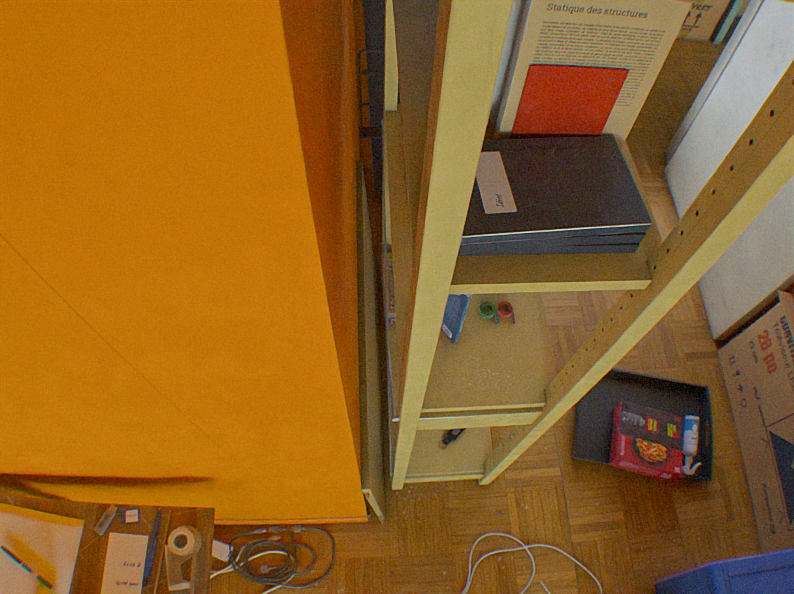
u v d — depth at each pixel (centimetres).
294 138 22.6
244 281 32.6
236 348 41.4
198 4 16.7
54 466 80.0
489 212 54.2
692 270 50.9
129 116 20.7
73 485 95.6
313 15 28.7
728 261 176.6
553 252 57.3
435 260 47.1
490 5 25.9
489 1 25.7
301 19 23.2
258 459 76.4
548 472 161.1
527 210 54.6
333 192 44.5
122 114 20.5
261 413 56.6
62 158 22.3
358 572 145.3
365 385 110.0
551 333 184.4
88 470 82.4
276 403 53.7
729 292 175.6
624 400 166.3
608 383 175.4
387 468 160.2
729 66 172.5
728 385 175.4
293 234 28.7
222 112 21.0
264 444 68.6
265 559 145.8
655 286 56.1
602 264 57.3
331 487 100.3
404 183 117.4
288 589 142.2
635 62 52.0
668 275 53.3
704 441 164.3
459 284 55.4
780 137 35.8
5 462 78.1
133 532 81.9
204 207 26.2
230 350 41.7
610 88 54.6
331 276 40.0
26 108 19.6
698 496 158.0
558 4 46.1
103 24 16.8
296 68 21.5
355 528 151.3
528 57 51.4
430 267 48.0
